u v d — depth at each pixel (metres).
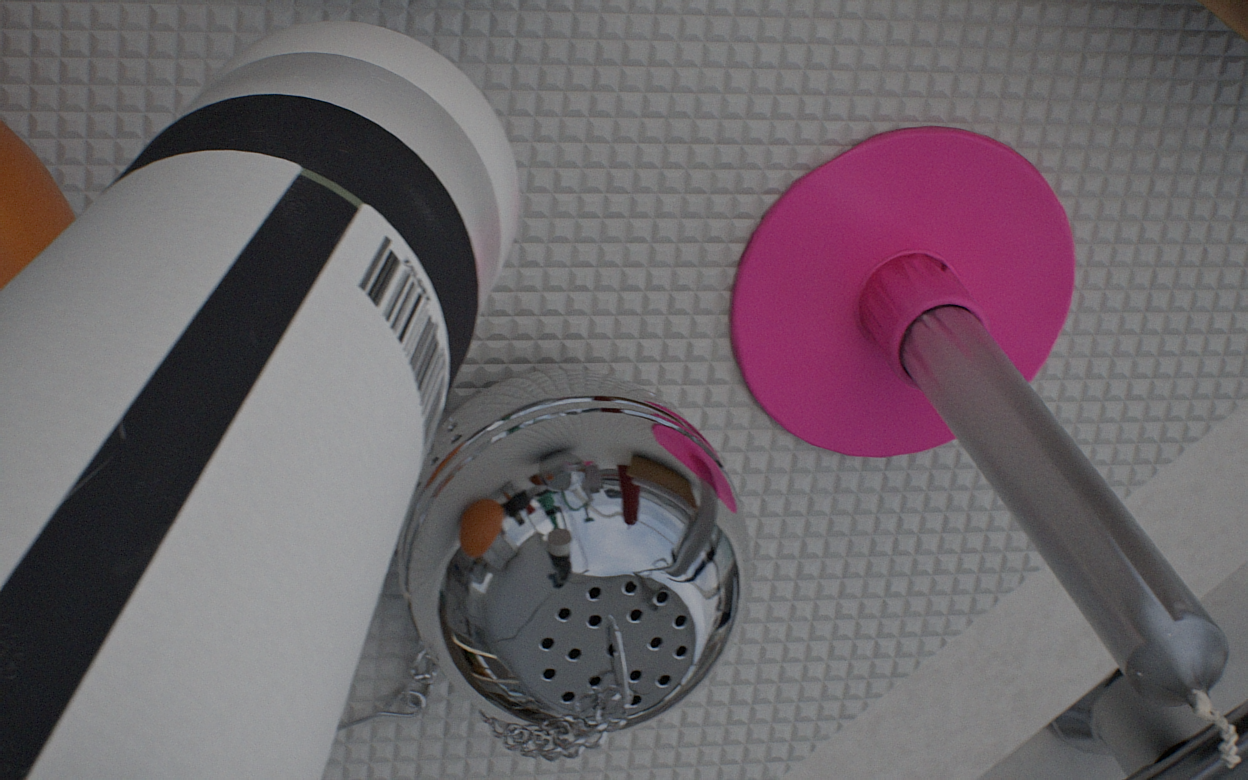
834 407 0.435
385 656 0.439
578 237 0.412
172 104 0.386
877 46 0.410
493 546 0.380
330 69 0.262
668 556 0.381
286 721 0.193
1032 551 0.461
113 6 0.378
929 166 0.419
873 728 0.472
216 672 0.188
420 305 0.240
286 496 0.205
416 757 0.450
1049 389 0.447
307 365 0.217
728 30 0.402
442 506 0.389
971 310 0.415
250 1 0.382
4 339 0.207
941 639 0.465
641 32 0.399
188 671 0.186
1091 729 0.531
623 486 0.381
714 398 0.432
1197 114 0.429
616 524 0.379
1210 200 0.437
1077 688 0.480
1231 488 0.467
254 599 0.195
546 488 0.381
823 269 0.423
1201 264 0.443
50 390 0.200
